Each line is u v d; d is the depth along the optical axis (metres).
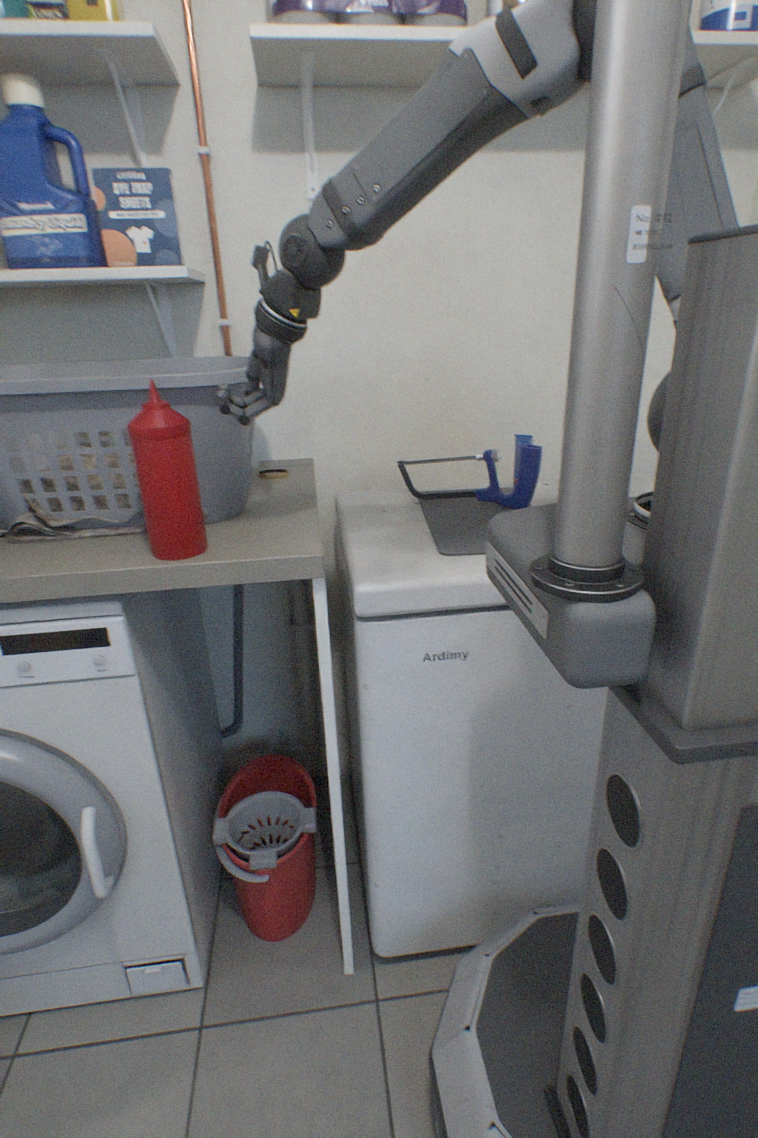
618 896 0.590
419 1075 1.085
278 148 1.214
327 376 1.387
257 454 1.432
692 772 0.482
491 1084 0.845
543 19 0.521
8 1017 1.195
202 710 1.420
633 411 0.443
